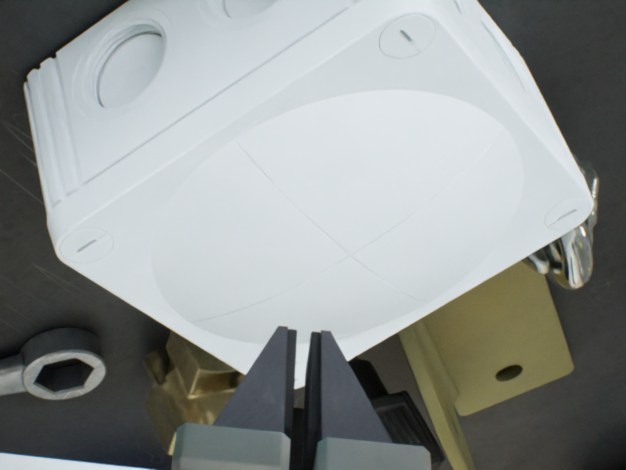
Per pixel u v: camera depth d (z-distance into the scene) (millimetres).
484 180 355
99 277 350
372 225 349
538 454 622
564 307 531
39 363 453
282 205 337
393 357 526
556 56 420
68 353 453
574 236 407
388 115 329
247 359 396
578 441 623
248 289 359
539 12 403
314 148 328
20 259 426
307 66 314
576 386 582
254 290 360
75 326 460
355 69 317
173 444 477
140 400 504
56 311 451
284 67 317
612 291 532
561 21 408
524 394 575
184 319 373
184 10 344
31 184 402
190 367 452
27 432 501
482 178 354
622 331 557
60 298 446
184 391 458
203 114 325
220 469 245
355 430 264
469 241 372
